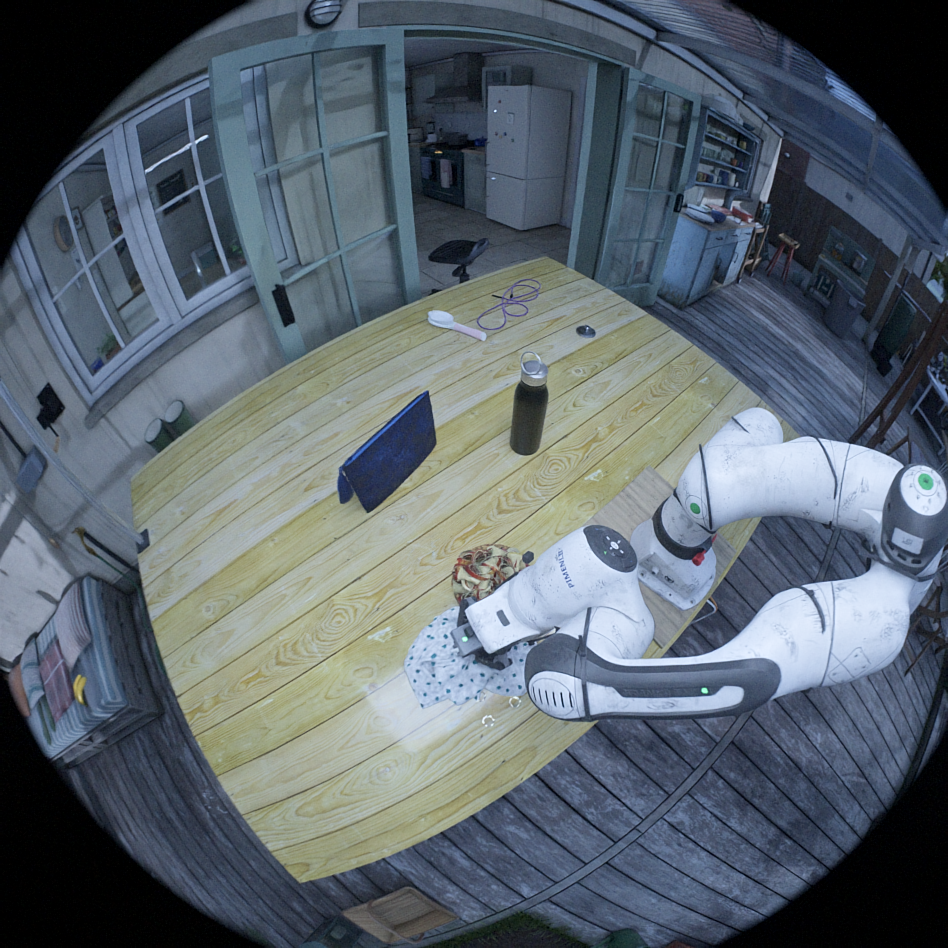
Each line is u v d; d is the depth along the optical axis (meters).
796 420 2.250
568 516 0.833
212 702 0.553
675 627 0.678
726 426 0.503
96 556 1.056
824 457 0.332
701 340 2.685
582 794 1.100
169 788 0.817
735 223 2.467
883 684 1.043
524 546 0.795
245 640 0.648
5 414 0.391
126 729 0.922
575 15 0.671
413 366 1.092
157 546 0.746
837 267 3.028
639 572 0.741
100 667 0.826
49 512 0.776
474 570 0.710
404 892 0.733
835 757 0.888
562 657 0.319
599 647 0.328
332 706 0.594
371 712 0.595
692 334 2.721
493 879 0.845
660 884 0.716
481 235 3.630
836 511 0.314
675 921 0.486
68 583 0.982
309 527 0.806
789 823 0.723
